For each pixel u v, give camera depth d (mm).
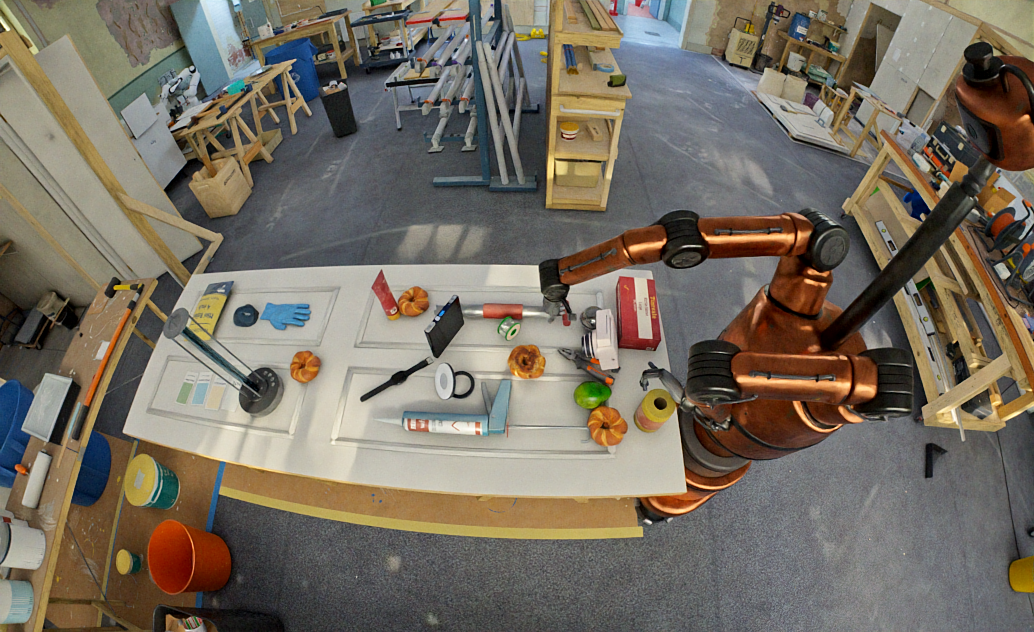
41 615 454
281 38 3532
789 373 521
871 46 4199
